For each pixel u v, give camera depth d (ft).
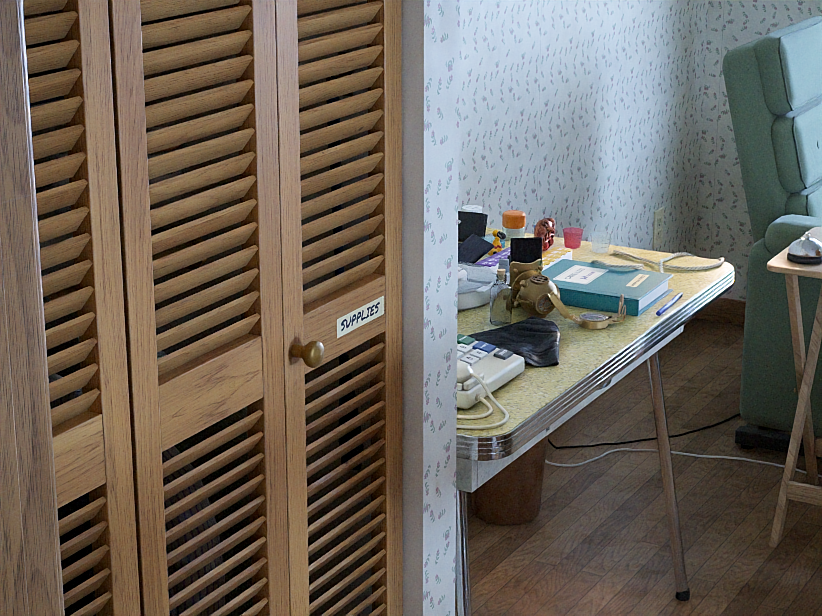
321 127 7.743
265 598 7.123
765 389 14.042
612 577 12.267
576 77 14.512
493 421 8.569
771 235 13.662
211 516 6.747
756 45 13.890
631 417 15.289
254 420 6.856
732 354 16.934
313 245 7.031
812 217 13.766
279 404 6.957
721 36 17.122
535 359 9.406
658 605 11.857
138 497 6.210
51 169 5.553
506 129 13.468
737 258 17.666
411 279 7.720
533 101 13.830
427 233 7.654
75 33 5.560
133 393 6.088
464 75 12.705
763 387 14.047
